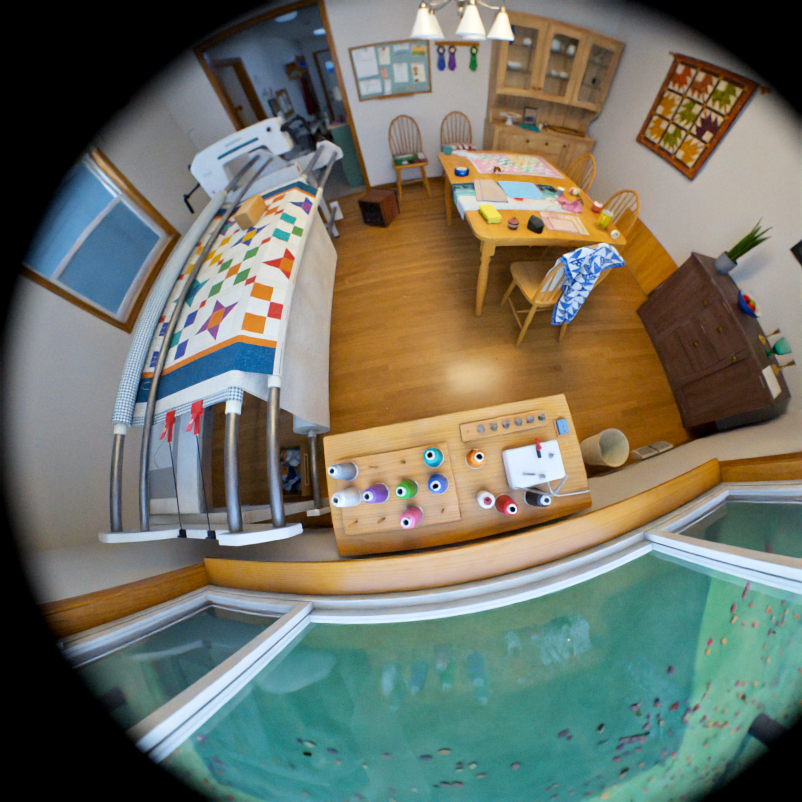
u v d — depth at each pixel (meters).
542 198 1.094
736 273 0.958
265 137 0.703
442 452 0.705
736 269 0.946
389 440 0.728
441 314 1.730
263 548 0.795
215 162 0.681
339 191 2.334
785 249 0.548
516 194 1.093
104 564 0.292
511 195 1.088
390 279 1.829
